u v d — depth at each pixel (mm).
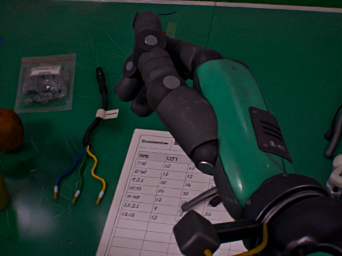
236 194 549
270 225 526
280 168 560
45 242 1080
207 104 579
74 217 1107
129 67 670
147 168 1157
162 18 1393
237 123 567
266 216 526
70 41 1368
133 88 671
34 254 1067
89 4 1436
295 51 1312
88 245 1073
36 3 1450
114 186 1141
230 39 1343
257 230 526
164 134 1201
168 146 1184
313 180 543
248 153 556
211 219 1087
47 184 1151
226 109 574
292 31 1347
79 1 1444
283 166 563
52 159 1184
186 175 1143
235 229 495
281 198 527
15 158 1190
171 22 1384
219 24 1372
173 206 1107
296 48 1317
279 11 1386
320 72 1274
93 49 1349
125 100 676
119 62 1321
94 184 1146
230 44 1334
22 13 1433
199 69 601
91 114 1243
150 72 604
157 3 1425
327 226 487
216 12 1395
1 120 1151
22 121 1243
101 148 1193
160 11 1407
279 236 500
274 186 532
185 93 585
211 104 581
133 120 1228
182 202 1110
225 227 485
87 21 1402
